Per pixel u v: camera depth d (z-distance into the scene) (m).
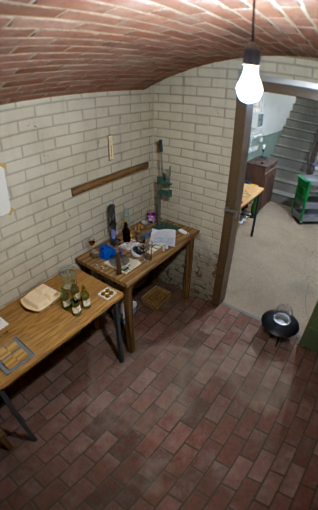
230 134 2.118
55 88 1.492
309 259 3.744
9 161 1.568
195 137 2.307
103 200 2.332
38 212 1.869
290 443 1.735
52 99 1.629
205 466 1.654
